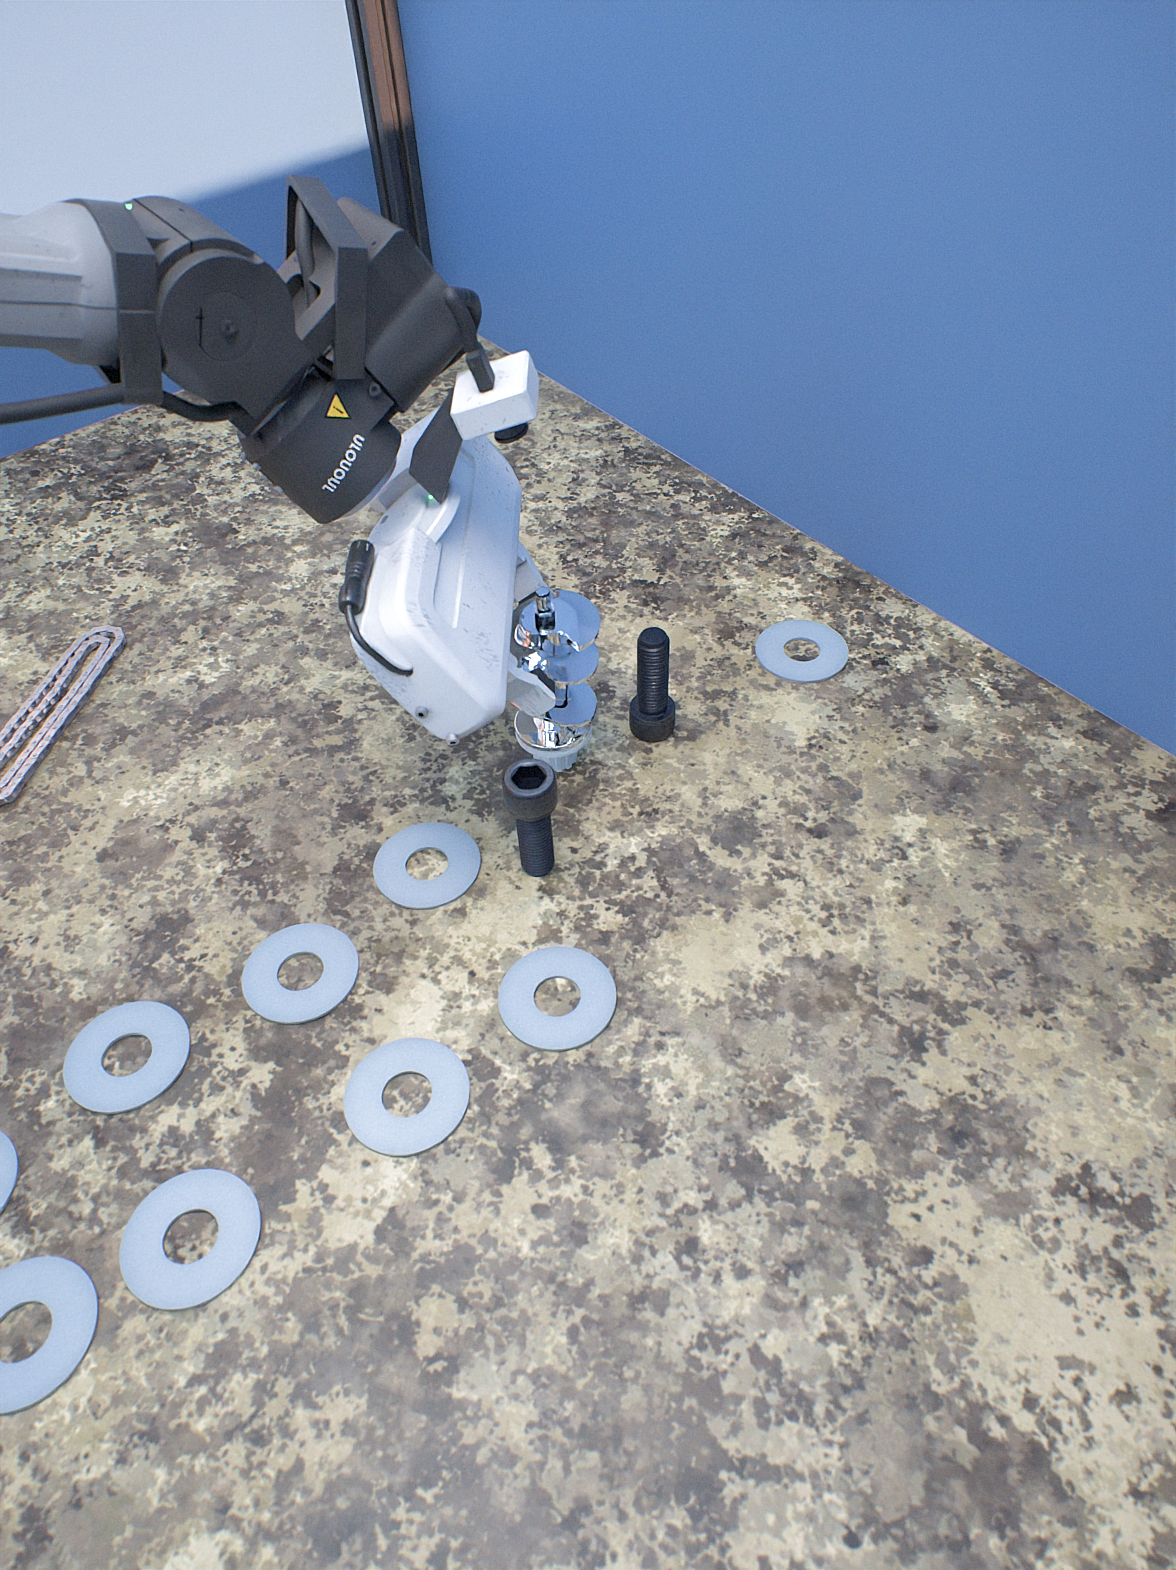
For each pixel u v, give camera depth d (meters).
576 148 0.822
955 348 0.654
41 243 0.405
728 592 0.791
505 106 0.861
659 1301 0.481
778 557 0.815
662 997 0.578
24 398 0.920
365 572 0.509
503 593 0.580
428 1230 0.504
